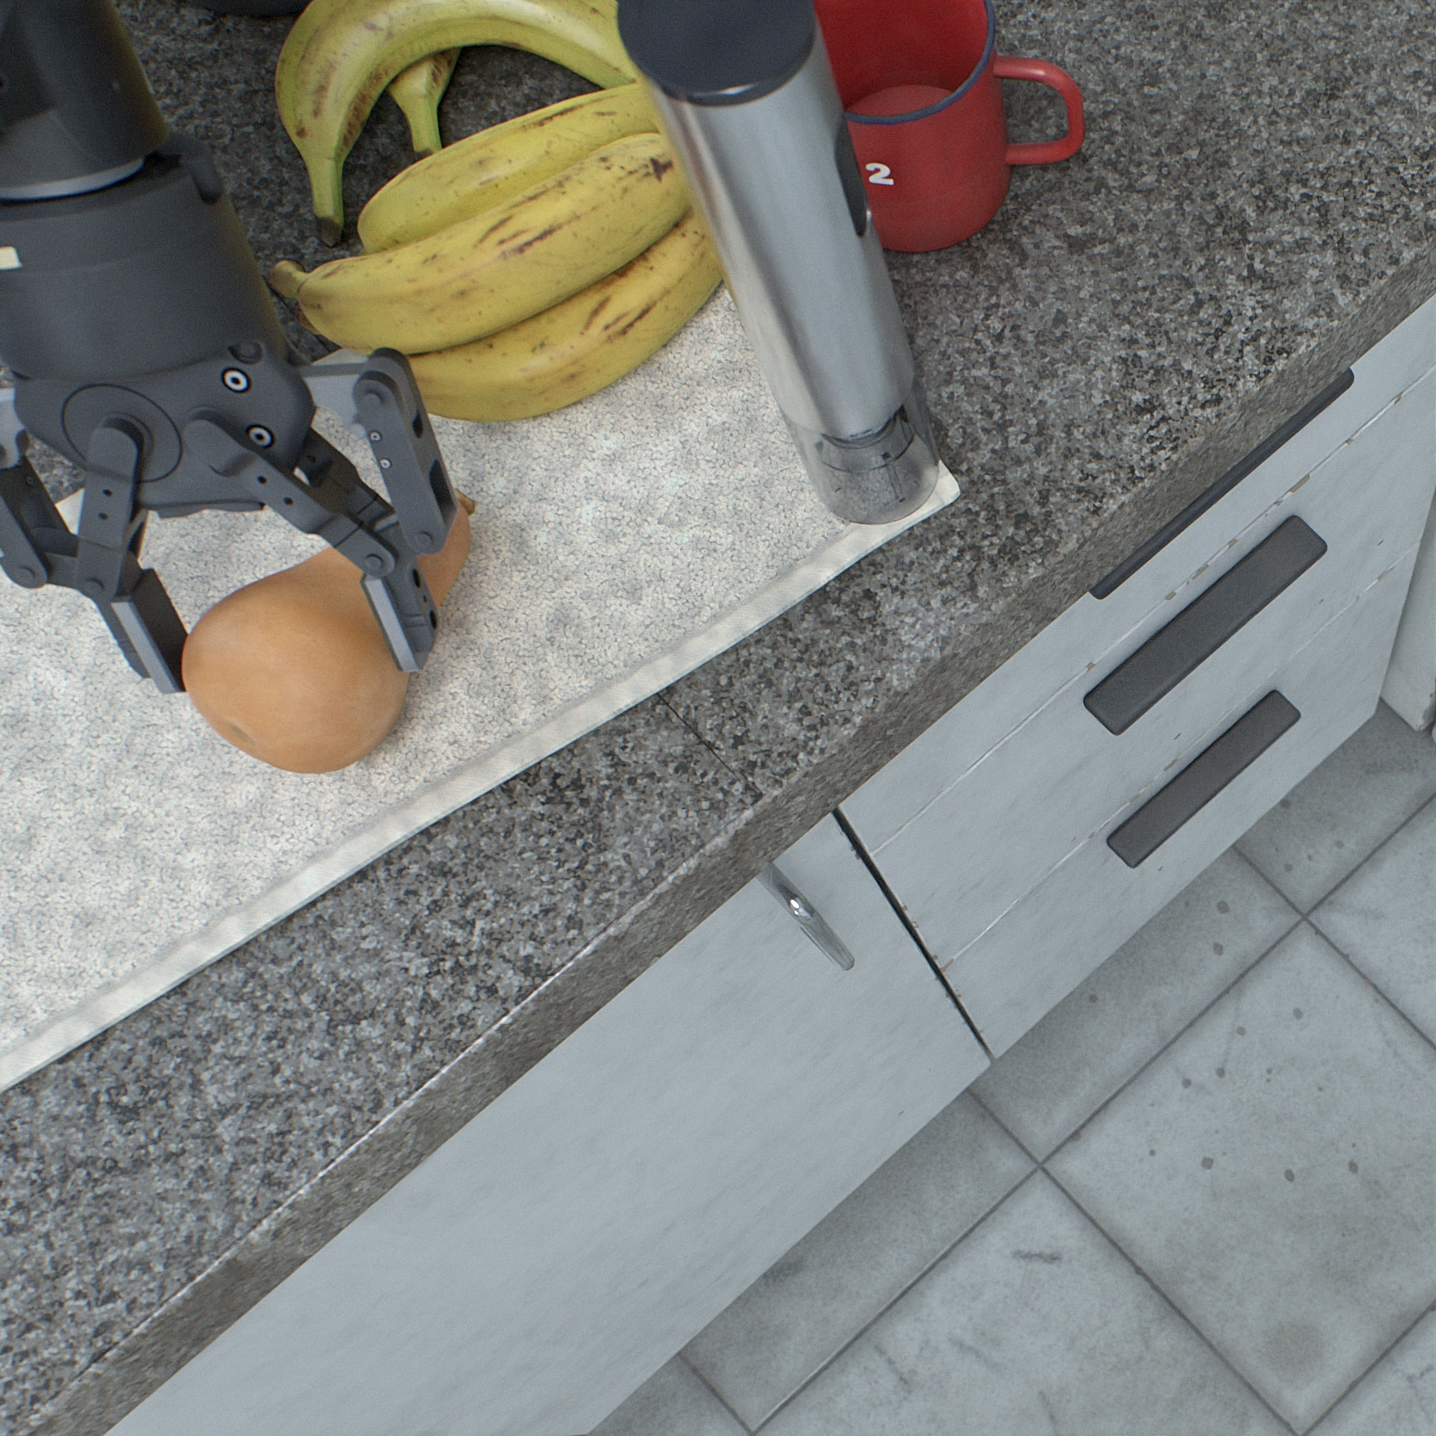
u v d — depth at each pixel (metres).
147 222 0.477
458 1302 0.899
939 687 0.675
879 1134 1.300
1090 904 1.254
